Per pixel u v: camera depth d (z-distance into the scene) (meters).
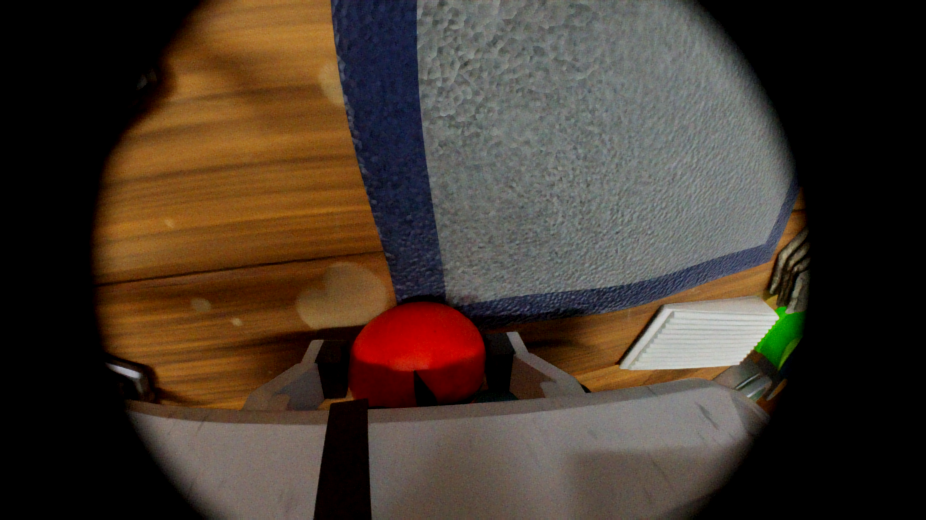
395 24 0.078
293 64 0.079
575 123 0.107
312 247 0.113
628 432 0.074
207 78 0.075
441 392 0.109
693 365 0.231
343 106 0.088
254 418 0.076
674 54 0.098
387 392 0.105
